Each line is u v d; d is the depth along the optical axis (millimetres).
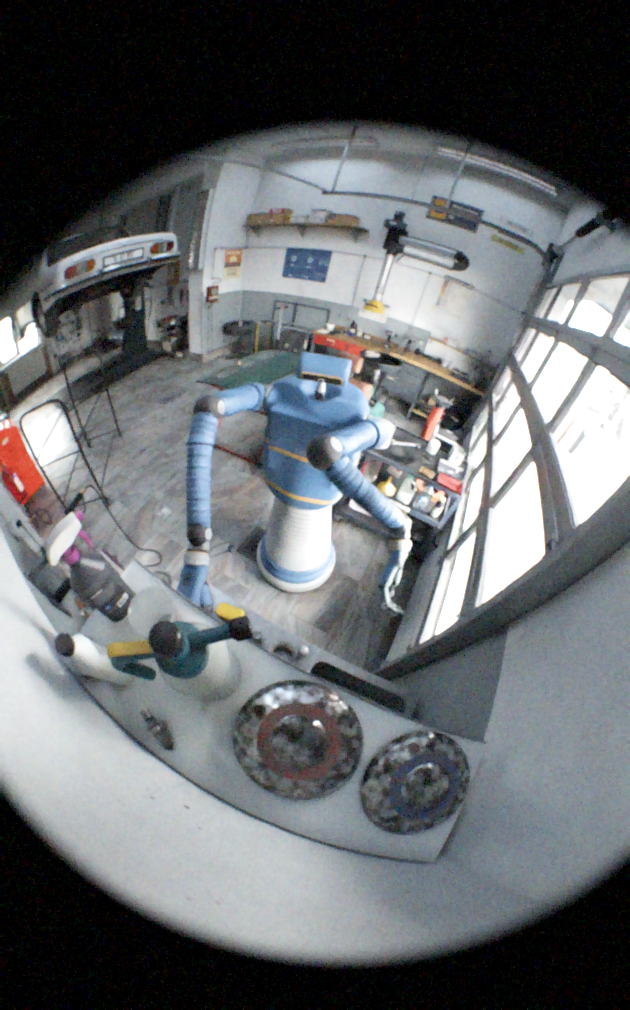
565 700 411
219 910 62
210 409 769
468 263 2063
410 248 2081
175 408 3110
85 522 1956
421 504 2060
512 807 331
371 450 1878
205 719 416
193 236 1993
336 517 2523
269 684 485
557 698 438
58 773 104
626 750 198
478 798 437
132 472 2393
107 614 423
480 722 650
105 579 382
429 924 84
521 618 751
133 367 3680
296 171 1387
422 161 943
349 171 1345
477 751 467
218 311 3476
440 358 3343
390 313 3235
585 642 444
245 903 88
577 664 436
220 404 793
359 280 2955
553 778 302
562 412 861
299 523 1609
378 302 2800
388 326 3410
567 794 244
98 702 369
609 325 503
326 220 2109
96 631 435
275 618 1966
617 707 273
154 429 2812
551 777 308
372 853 311
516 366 1885
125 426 2764
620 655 329
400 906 133
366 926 85
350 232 2323
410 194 1548
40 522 1781
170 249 1563
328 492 1402
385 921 96
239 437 2967
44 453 2238
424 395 4055
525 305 2309
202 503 794
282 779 363
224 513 2365
